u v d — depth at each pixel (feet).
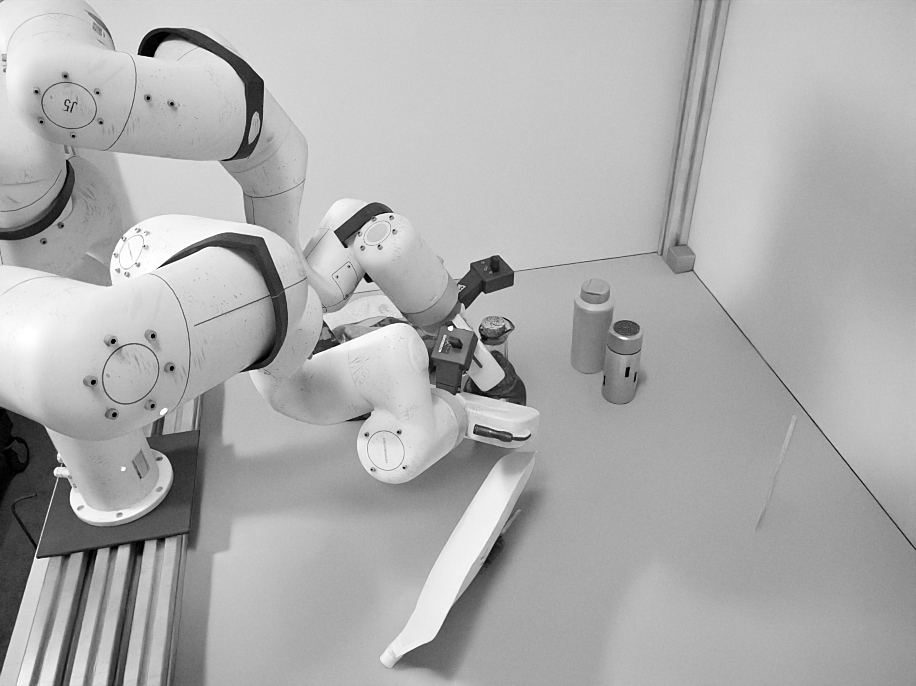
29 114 1.886
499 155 4.180
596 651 2.722
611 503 3.245
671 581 2.936
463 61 3.823
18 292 1.370
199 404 3.754
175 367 1.398
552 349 4.072
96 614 2.757
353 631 2.816
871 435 3.181
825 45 3.104
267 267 1.536
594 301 3.644
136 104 1.962
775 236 3.678
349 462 3.481
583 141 4.226
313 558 3.076
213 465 3.494
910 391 2.912
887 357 3.013
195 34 2.158
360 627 2.828
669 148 4.357
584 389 3.815
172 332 1.393
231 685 2.667
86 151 3.736
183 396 1.462
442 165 4.151
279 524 3.216
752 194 3.827
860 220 3.053
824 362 3.434
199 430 3.465
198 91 2.019
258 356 1.616
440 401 2.646
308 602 2.918
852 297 3.173
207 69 2.031
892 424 3.041
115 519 3.031
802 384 3.634
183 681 2.684
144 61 1.941
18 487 7.042
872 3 2.806
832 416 3.433
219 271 1.482
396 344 2.362
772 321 3.817
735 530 3.113
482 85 3.918
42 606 2.789
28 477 7.136
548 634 2.780
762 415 3.628
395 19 3.636
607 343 3.576
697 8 3.837
